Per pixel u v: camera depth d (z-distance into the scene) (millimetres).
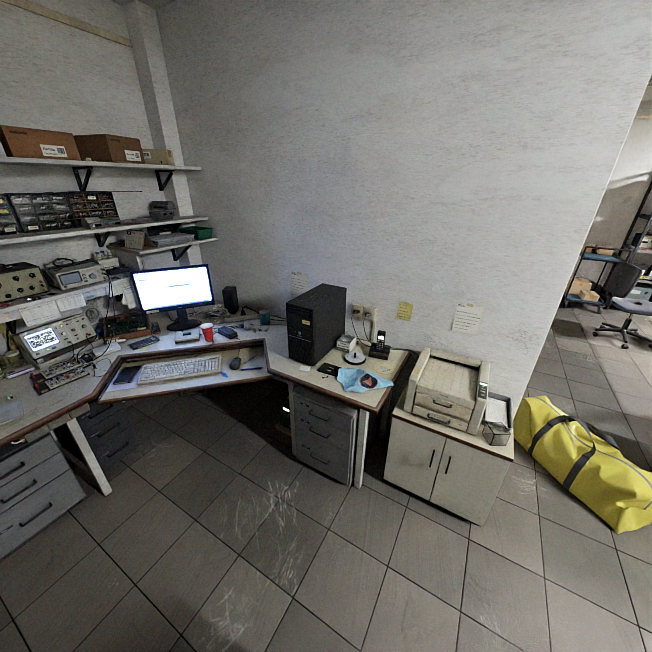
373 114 1452
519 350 1534
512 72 1152
